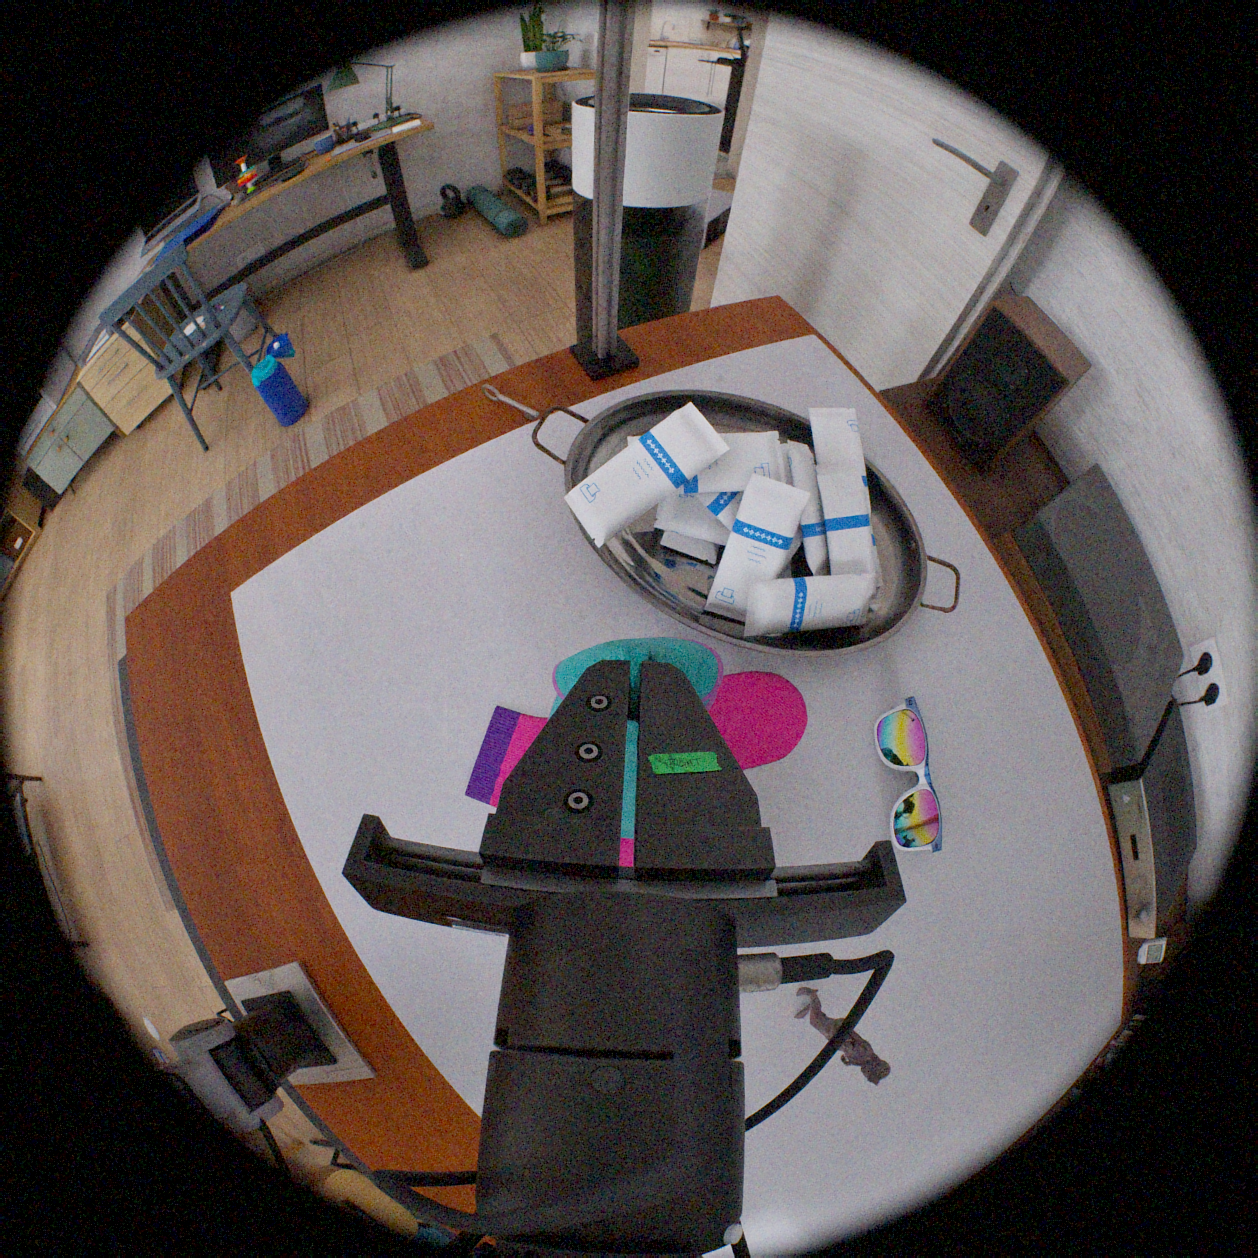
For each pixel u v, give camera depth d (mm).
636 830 128
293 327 1504
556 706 338
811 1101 308
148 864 898
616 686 172
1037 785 406
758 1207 247
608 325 469
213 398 1395
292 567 436
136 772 360
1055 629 544
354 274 1609
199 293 756
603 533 381
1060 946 347
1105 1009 296
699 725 159
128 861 881
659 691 171
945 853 387
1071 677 535
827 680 430
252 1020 243
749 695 420
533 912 100
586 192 578
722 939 98
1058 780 408
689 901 99
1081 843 385
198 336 936
